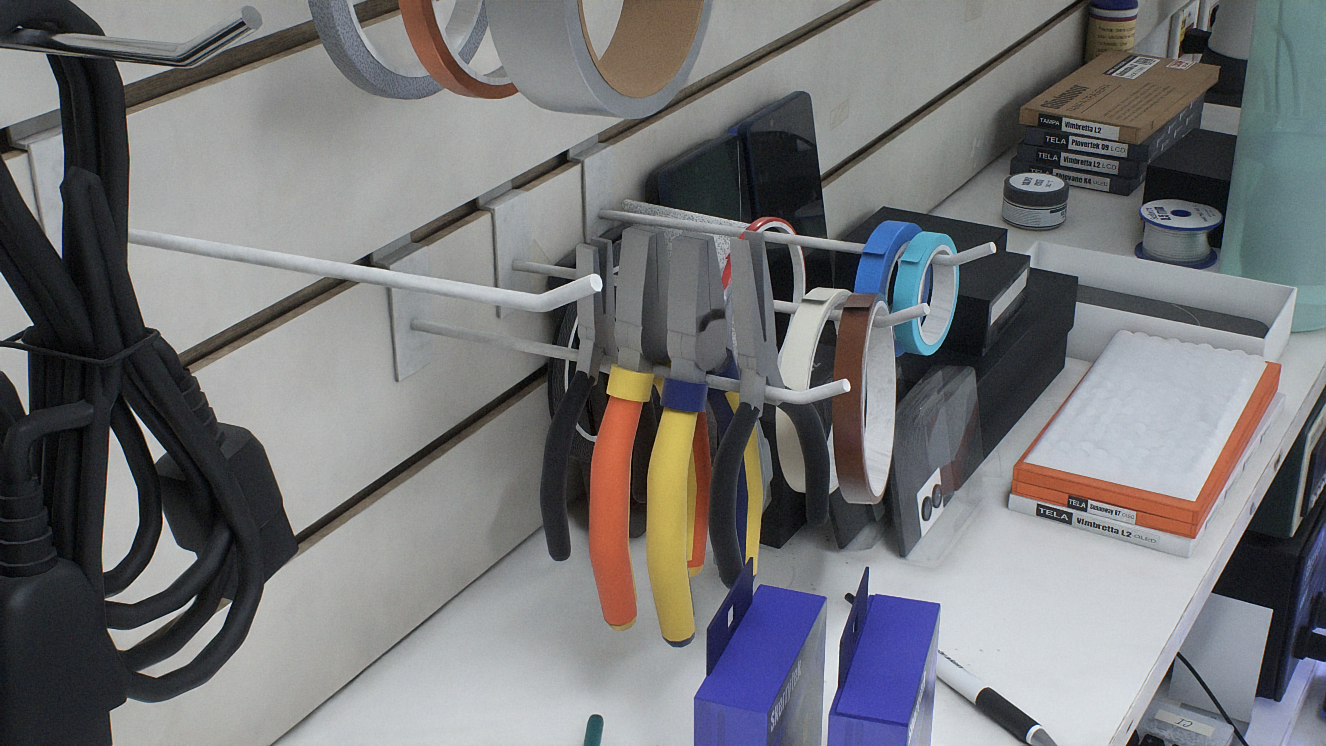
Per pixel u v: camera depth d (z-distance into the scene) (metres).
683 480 0.667
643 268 0.662
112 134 0.393
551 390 0.752
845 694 0.595
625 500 0.685
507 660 0.784
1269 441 0.960
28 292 0.393
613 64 0.598
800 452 0.707
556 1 0.527
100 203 0.384
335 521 0.739
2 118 0.540
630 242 0.663
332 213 0.686
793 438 0.705
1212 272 1.078
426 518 0.789
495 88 0.596
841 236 1.131
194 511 0.443
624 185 0.877
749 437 0.657
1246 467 0.935
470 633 0.803
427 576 0.800
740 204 0.937
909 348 0.776
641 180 0.891
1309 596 1.316
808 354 0.702
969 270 0.942
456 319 0.775
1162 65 1.415
